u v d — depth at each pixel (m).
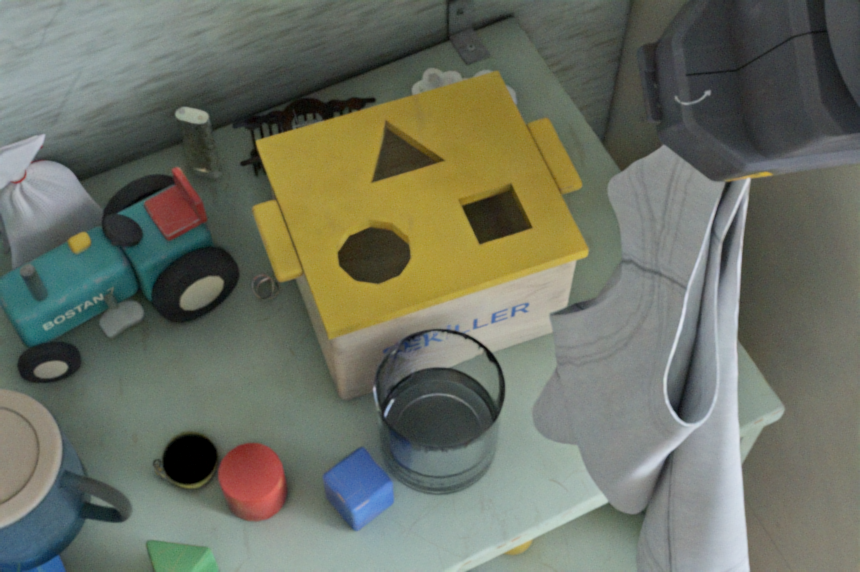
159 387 0.896
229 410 0.887
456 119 0.871
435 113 0.873
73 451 0.821
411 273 0.810
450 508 0.853
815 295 1.048
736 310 0.516
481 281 0.808
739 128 0.359
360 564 0.834
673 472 0.600
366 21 0.998
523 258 0.816
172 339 0.914
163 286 0.873
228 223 0.963
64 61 0.885
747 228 1.110
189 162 0.972
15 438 0.788
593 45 1.173
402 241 0.948
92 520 0.848
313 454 0.871
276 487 0.819
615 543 1.183
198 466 0.857
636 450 0.557
